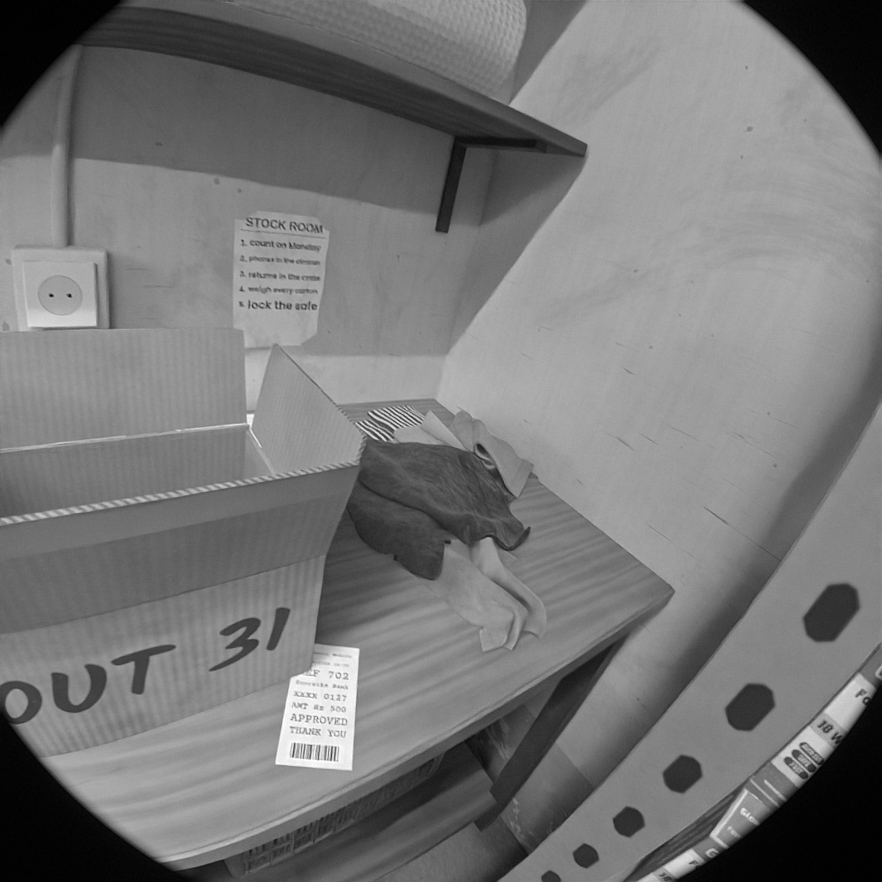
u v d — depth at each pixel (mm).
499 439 830
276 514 252
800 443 466
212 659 302
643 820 180
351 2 419
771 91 438
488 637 447
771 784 195
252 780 289
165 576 238
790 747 190
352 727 342
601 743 711
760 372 496
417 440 742
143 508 194
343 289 766
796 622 133
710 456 551
